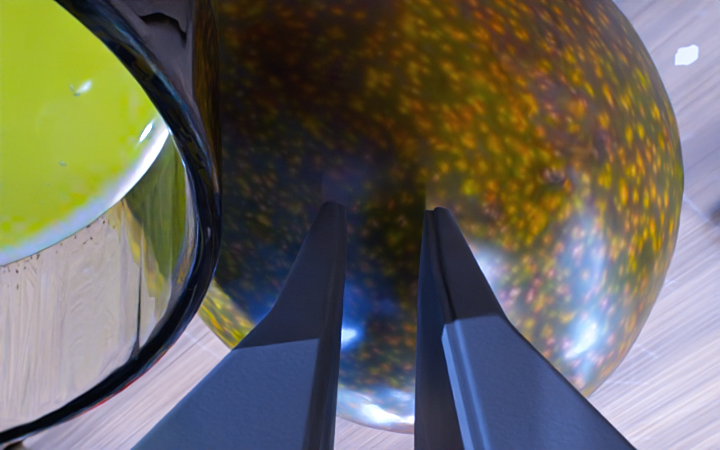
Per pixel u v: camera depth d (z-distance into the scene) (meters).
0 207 0.175
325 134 0.203
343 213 0.192
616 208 0.212
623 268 0.216
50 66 0.158
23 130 0.166
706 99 0.289
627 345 0.226
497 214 0.204
